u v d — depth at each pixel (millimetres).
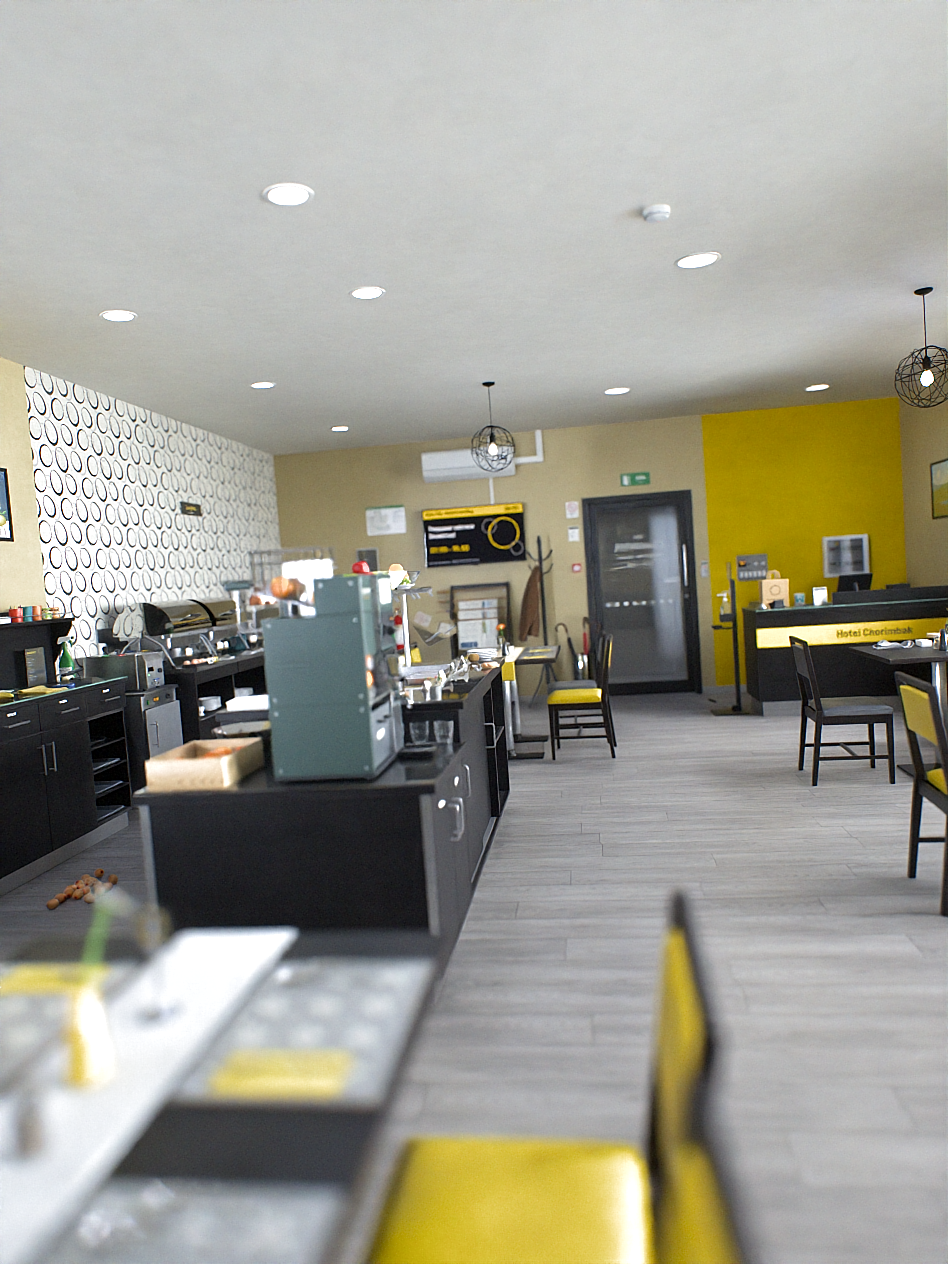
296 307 4686
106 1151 1011
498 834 4735
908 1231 1790
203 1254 837
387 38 2428
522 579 9414
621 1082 2378
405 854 2829
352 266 4143
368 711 2876
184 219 3497
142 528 6756
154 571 6900
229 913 2925
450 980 3054
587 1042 2591
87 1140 1034
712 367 6863
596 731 7526
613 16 2402
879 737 6486
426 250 4008
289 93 2663
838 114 3029
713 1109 832
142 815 2942
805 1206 1878
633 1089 2342
